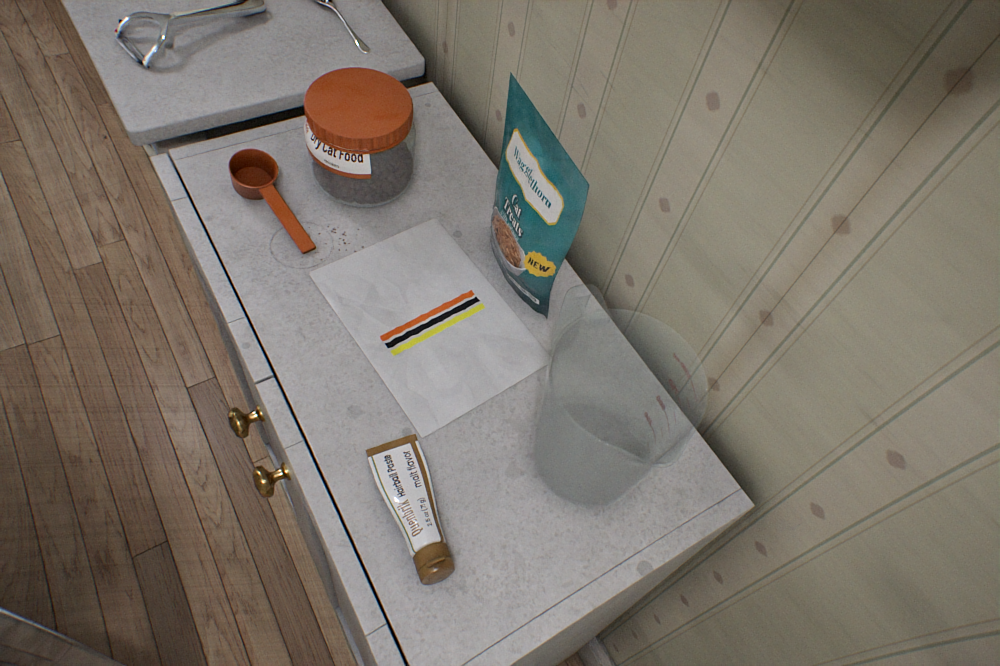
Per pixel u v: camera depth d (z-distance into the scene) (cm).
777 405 58.1
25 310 151.0
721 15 48.6
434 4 85.1
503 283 73.4
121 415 140.8
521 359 68.4
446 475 61.0
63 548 126.6
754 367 58.8
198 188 75.2
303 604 125.8
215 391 146.0
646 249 65.6
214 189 75.4
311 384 64.2
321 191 77.3
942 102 38.4
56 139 177.8
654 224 63.2
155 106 78.3
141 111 77.6
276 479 71.8
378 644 53.3
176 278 159.9
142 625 121.3
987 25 35.6
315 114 69.7
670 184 59.4
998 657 49.7
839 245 47.1
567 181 58.3
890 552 53.7
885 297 45.6
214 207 74.1
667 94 55.8
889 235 43.7
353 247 73.5
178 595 124.3
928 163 40.1
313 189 77.3
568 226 60.6
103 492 132.4
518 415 65.1
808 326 52.0
